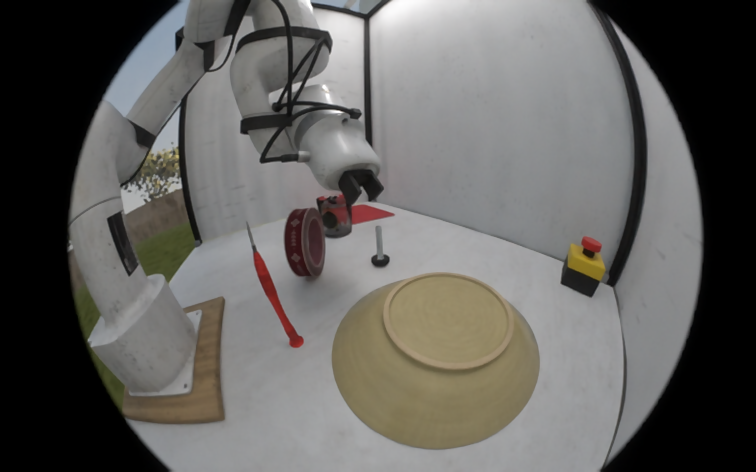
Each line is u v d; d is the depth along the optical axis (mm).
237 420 56
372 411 84
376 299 168
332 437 67
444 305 142
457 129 373
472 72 272
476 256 298
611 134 96
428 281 175
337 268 279
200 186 356
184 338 83
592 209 180
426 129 449
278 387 98
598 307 124
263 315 175
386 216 538
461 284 167
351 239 387
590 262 147
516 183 308
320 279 250
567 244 240
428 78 369
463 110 339
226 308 173
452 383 82
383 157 647
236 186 441
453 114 364
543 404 62
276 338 147
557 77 132
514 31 128
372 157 157
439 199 497
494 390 75
